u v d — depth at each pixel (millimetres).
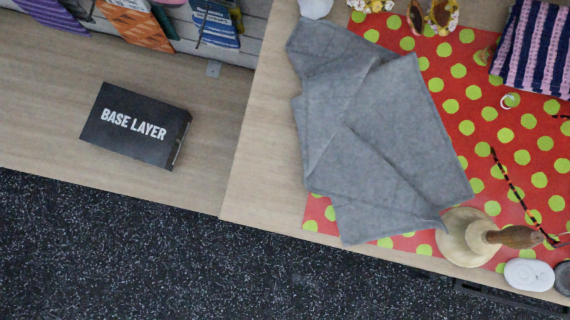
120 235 1426
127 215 1436
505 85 600
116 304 1394
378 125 591
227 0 795
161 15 921
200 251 1417
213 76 1189
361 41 609
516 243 432
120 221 1433
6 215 1438
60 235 1427
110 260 1415
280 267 1408
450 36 612
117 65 1197
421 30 602
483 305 1389
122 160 1158
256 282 1401
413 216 560
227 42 877
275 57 610
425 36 612
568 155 586
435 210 558
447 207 574
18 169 1156
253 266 1409
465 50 609
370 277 1402
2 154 1162
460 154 587
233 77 1191
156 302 1394
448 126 592
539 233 414
